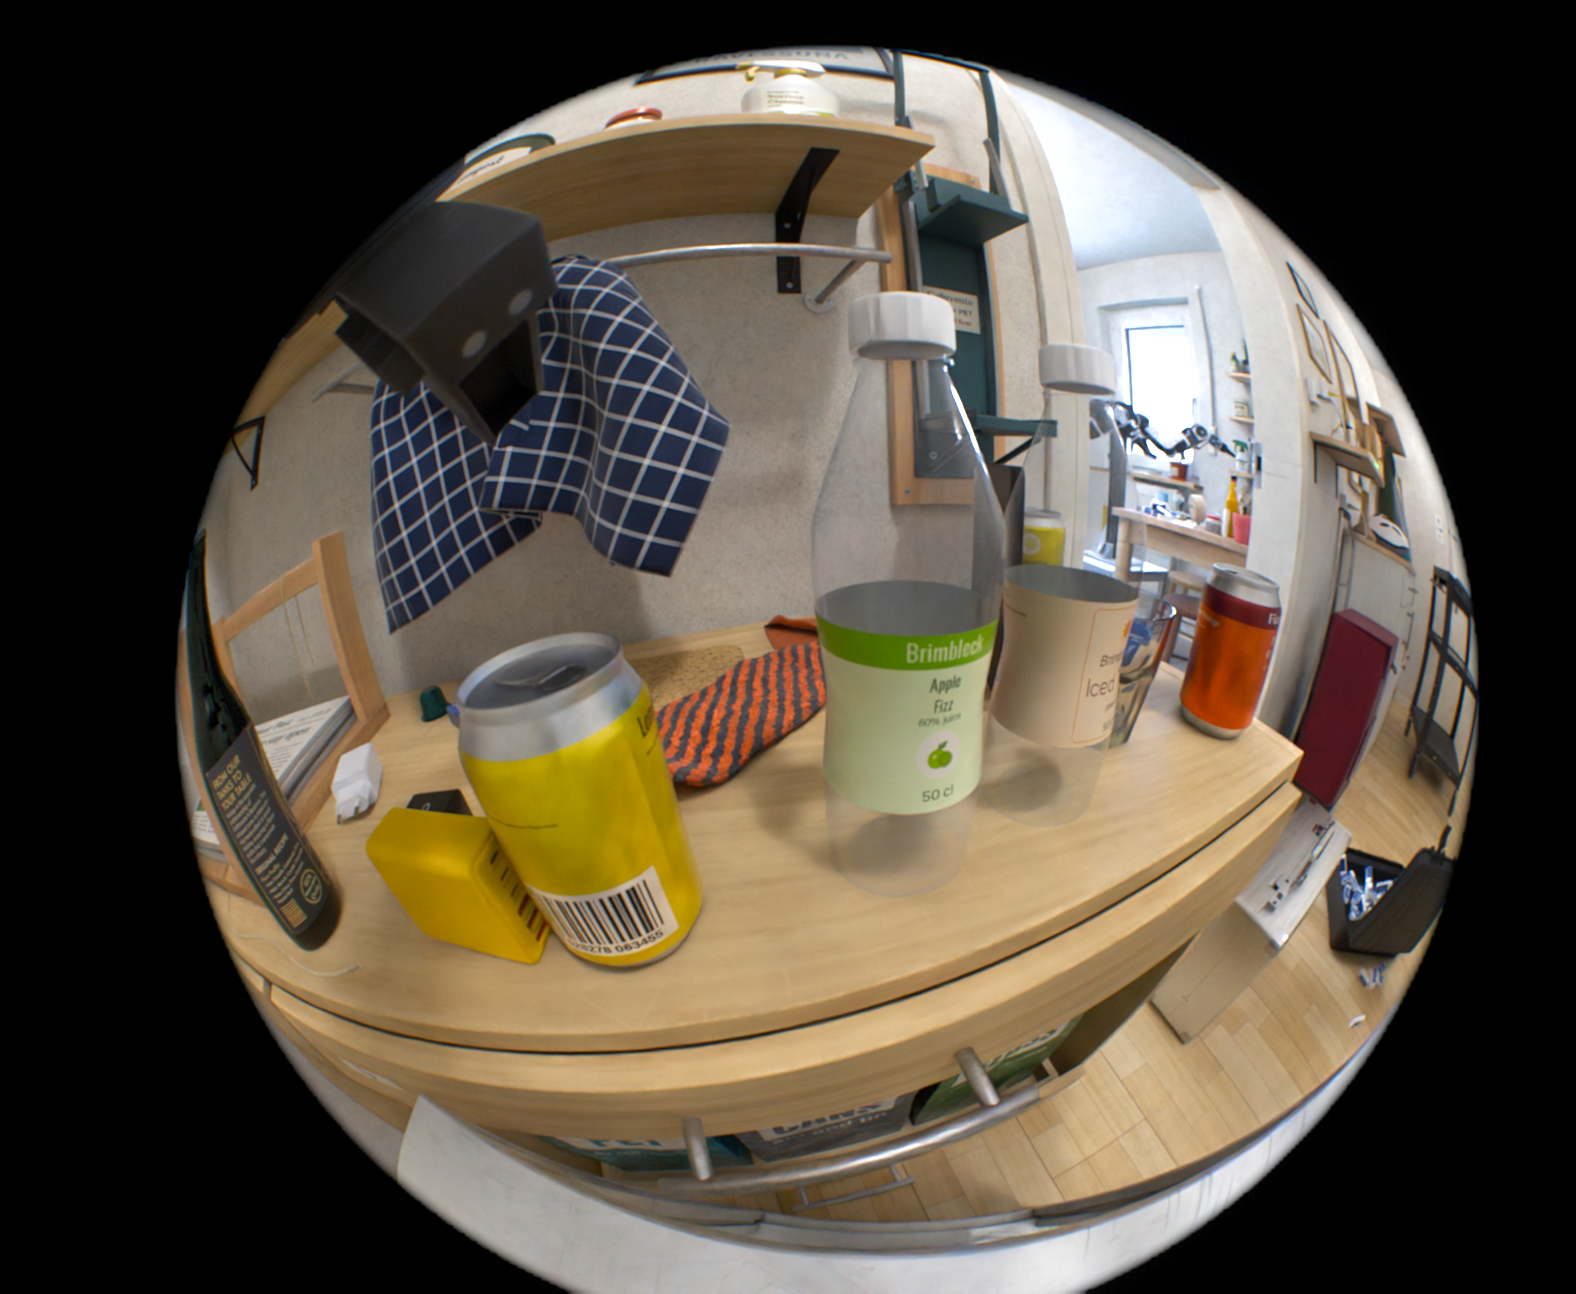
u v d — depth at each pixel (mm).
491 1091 112
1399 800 816
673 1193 107
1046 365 146
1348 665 747
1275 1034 456
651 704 141
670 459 252
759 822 234
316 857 135
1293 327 481
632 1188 163
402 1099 116
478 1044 121
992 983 165
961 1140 467
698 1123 144
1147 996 383
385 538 218
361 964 120
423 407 207
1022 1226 268
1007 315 421
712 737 282
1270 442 732
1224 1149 98
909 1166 481
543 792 109
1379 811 838
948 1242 270
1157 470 2341
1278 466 737
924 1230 301
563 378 247
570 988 144
